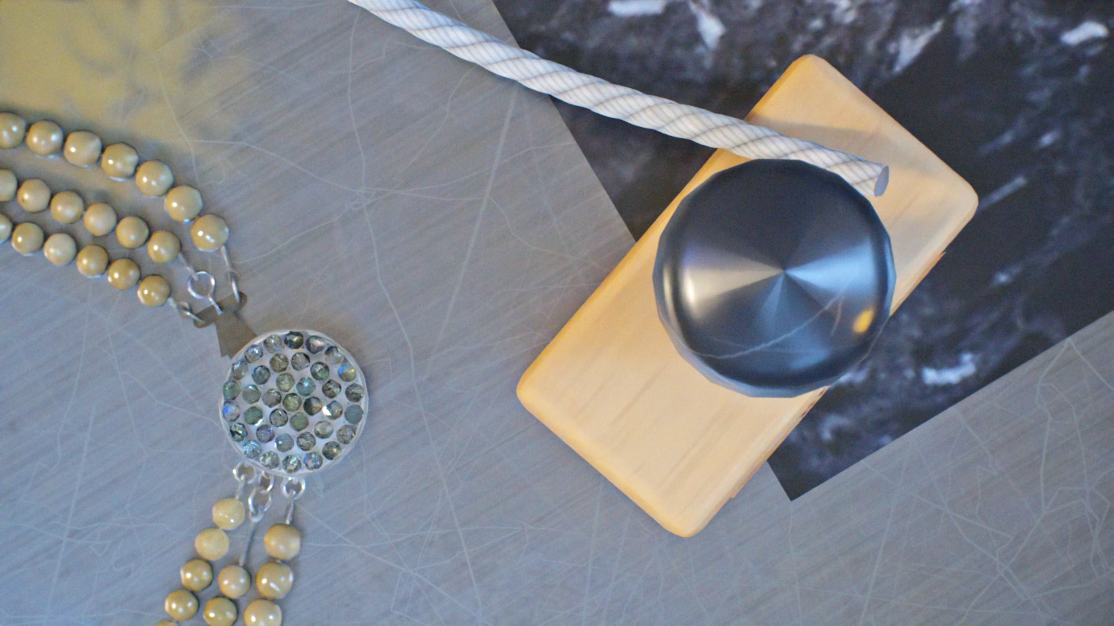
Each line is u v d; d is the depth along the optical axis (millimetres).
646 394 447
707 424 447
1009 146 471
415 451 469
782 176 397
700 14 471
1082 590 469
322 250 470
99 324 470
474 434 469
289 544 464
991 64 471
